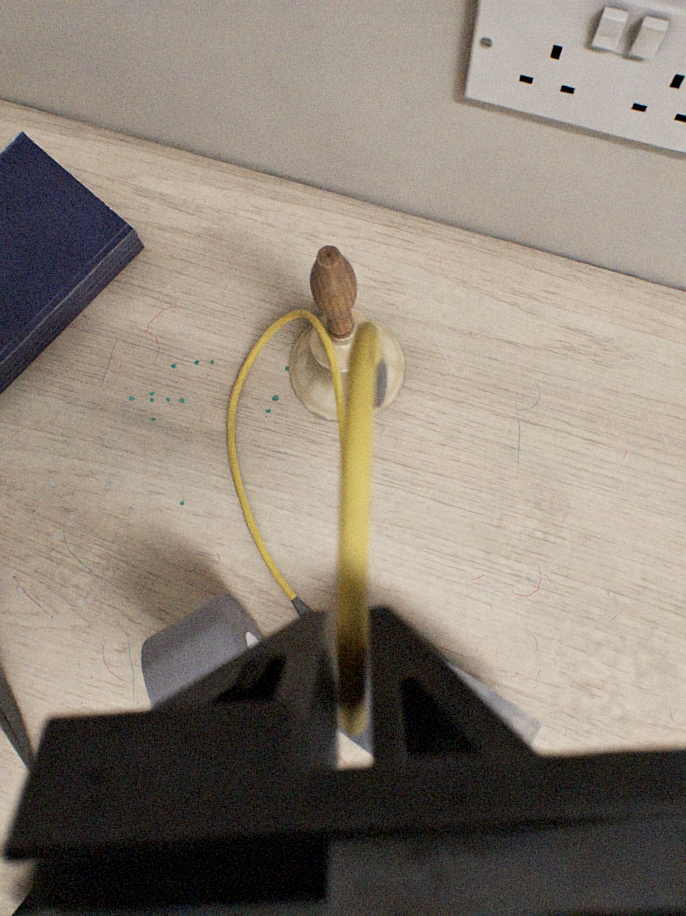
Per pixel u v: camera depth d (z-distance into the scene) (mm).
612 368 524
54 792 84
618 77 375
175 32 471
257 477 520
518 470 510
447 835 78
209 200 577
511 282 545
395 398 528
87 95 571
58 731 91
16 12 506
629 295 537
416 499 510
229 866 86
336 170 551
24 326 526
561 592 489
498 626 486
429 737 128
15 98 612
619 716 468
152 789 83
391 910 73
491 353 532
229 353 544
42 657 498
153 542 513
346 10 407
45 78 569
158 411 537
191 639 387
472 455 515
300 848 80
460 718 114
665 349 525
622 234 506
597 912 71
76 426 537
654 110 387
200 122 553
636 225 492
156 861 87
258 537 504
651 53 351
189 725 89
